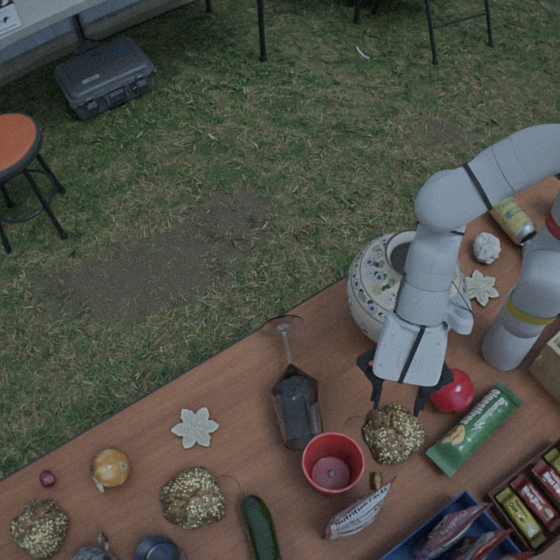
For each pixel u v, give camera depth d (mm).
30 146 2000
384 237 1162
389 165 2513
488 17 2866
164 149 2586
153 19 3139
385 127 2635
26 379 2025
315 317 1297
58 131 2681
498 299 1310
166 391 1212
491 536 905
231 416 1183
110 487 1105
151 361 2061
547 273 953
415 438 1117
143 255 2295
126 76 2639
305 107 2710
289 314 1302
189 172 2513
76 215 2409
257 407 1192
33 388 2007
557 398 1173
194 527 1058
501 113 2687
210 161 2543
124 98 2693
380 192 2436
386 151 2554
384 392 1203
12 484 1103
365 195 2429
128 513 1079
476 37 2996
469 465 1116
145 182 2491
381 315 1090
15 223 2398
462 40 2991
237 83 2801
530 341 1113
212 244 2315
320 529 1061
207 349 2083
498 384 1174
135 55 2696
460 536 972
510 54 2935
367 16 3103
